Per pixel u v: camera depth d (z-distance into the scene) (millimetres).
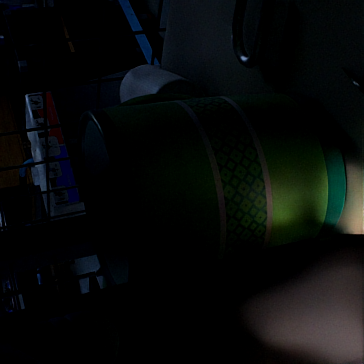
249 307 170
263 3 302
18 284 7552
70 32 2921
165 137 252
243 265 175
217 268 176
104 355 116
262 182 260
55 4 3261
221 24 376
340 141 280
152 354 159
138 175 241
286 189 265
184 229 248
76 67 2840
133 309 161
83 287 7507
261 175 259
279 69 320
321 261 180
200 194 248
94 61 2850
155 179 243
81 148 305
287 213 269
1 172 3166
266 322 170
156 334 160
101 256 309
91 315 119
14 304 8022
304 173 268
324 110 288
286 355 168
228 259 188
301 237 285
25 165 595
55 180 1985
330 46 274
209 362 162
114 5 3107
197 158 251
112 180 320
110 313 159
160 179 243
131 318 160
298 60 301
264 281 173
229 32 368
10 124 3383
